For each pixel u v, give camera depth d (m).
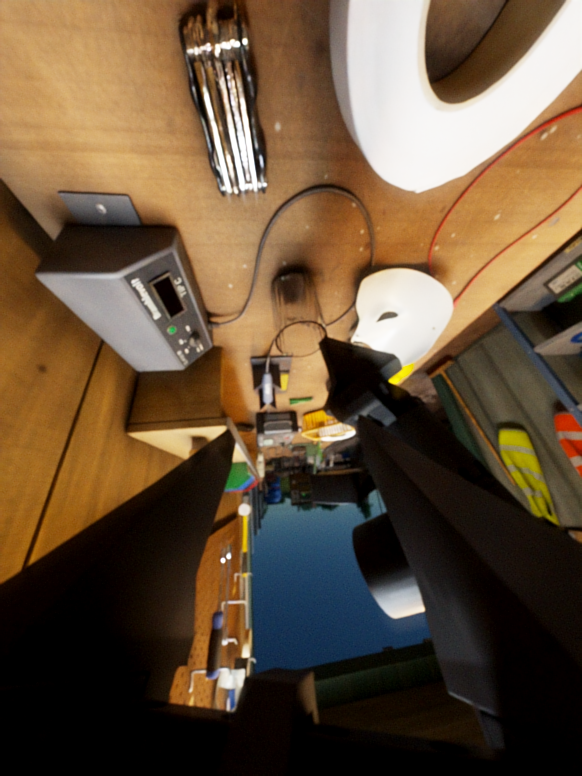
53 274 0.171
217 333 0.356
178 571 0.067
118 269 0.178
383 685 1.278
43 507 0.194
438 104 0.129
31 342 0.191
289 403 0.668
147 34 0.126
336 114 0.160
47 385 0.202
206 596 0.563
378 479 0.076
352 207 0.214
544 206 0.232
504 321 1.407
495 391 1.860
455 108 0.131
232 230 0.222
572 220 0.249
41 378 0.197
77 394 0.234
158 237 0.201
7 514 0.165
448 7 0.128
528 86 0.126
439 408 3.848
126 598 0.051
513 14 0.124
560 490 1.489
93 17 0.120
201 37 0.120
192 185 0.187
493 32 0.132
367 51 0.110
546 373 1.216
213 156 0.170
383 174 0.156
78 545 0.050
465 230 0.246
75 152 0.163
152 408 0.324
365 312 0.332
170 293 0.222
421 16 0.104
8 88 0.137
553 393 1.492
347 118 0.146
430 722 1.084
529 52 0.116
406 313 0.332
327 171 0.188
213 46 0.120
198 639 0.488
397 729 1.070
